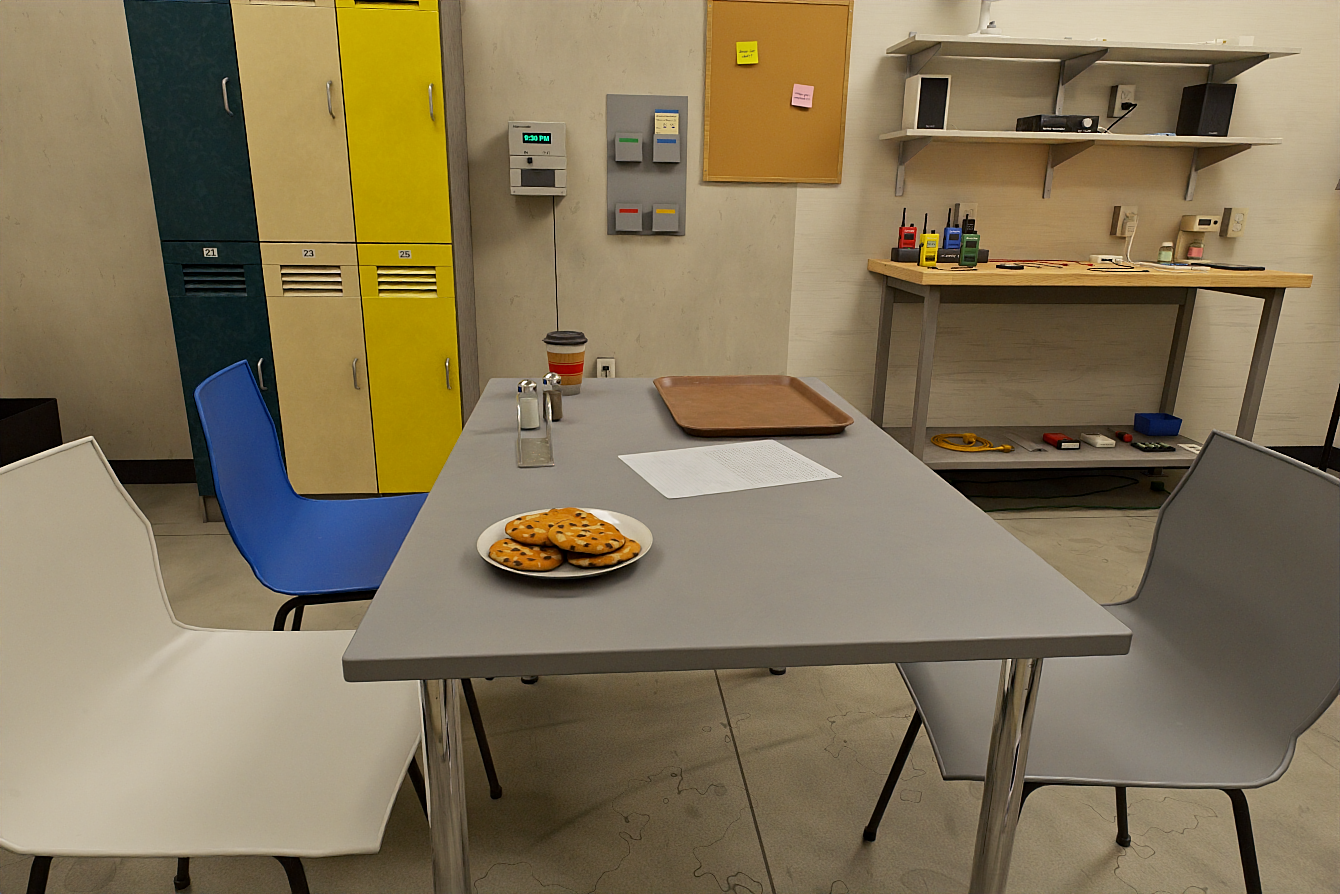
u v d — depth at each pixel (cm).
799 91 313.4
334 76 257.8
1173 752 107.7
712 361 341.1
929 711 118.3
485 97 305.4
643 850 151.7
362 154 264.8
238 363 164.2
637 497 116.2
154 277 312.8
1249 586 118.4
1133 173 334.7
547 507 111.9
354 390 285.7
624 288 329.5
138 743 107.6
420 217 271.7
